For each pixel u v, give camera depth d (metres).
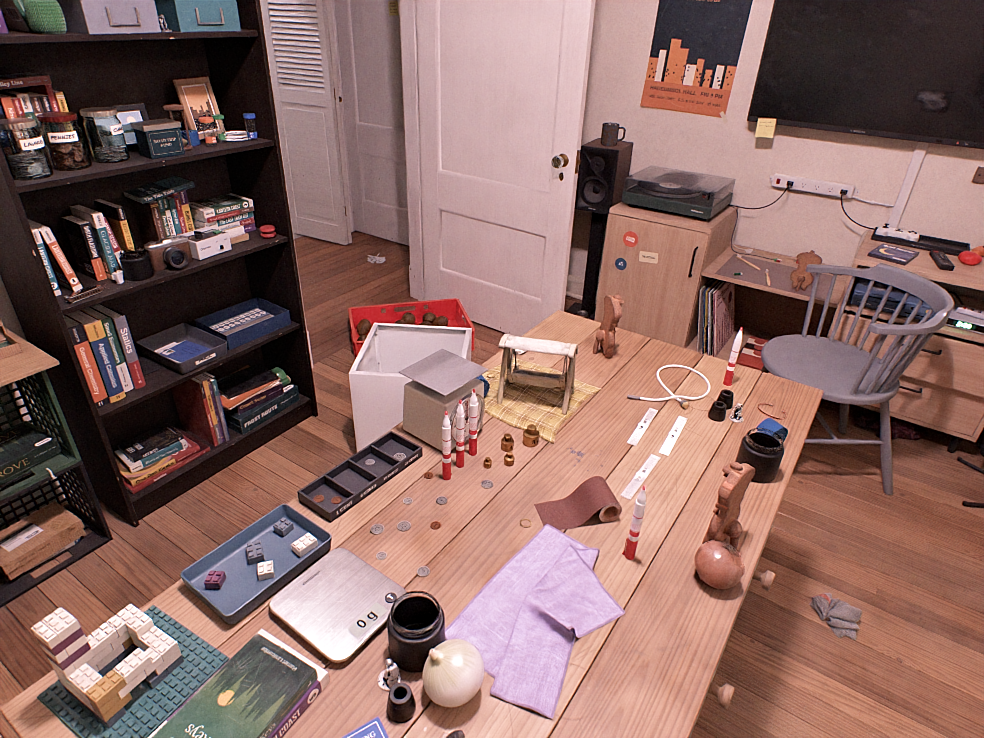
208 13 1.732
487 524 1.094
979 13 2.198
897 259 2.348
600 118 3.222
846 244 2.818
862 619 1.817
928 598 1.890
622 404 1.433
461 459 1.212
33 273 1.601
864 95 2.482
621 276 2.973
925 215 2.605
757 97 2.698
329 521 1.085
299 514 1.061
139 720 0.780
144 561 1.922
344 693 0.822
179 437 2.187
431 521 1.096
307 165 4.198
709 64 2.827
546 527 1.089
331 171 4.130
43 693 0.803
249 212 2.212
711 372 1.571
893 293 2.441
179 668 0.841
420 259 3.481
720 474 1.229
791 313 3.030
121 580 1.859
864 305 2.467
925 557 2.032
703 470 1.239
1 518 1.985
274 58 3.929
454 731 0.757
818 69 2.533
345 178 4.161
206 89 2.006
